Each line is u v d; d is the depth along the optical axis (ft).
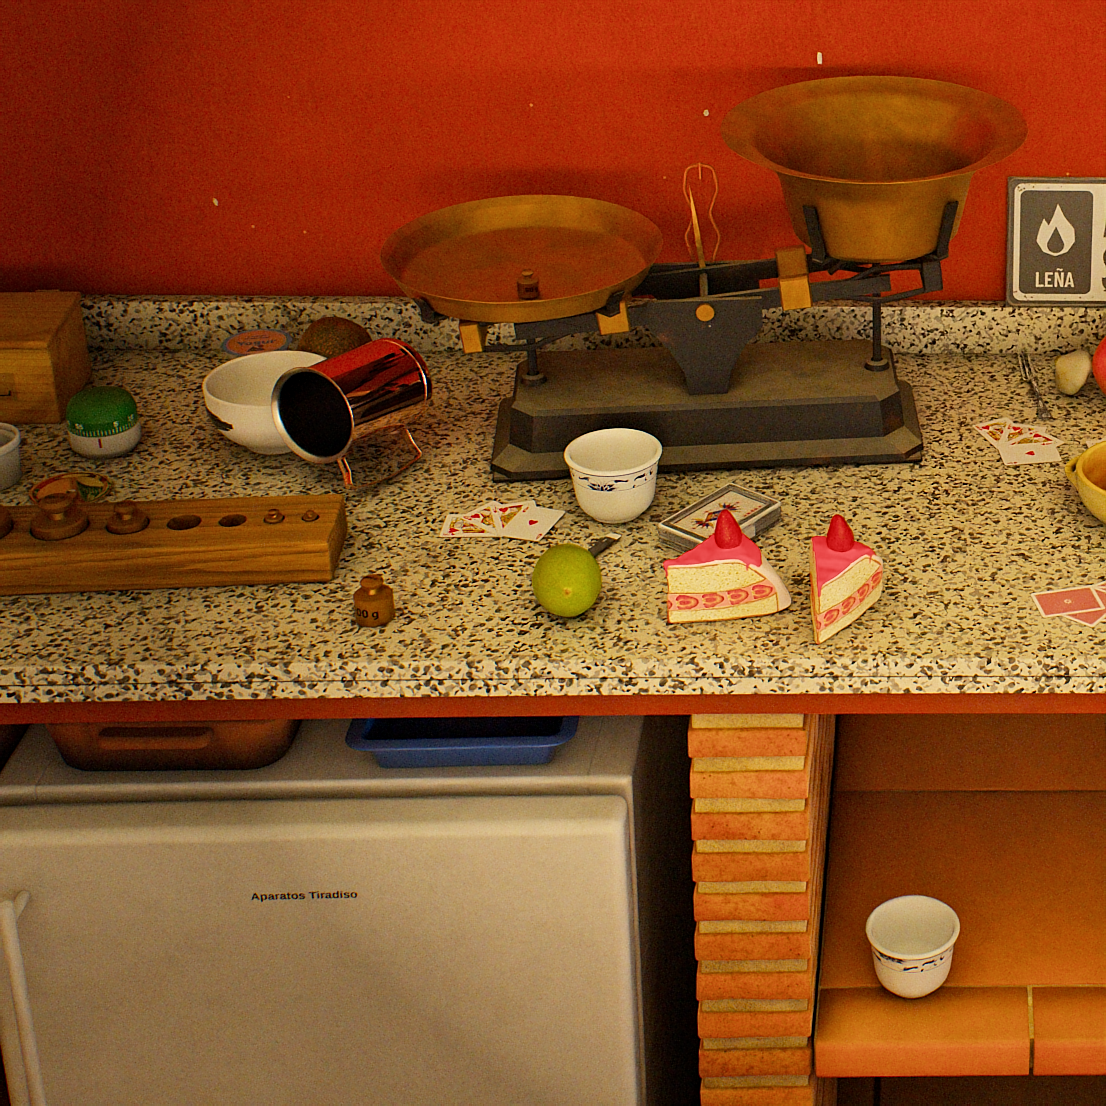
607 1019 7.210
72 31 7.882
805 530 7.269
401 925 7.033
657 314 7.463
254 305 8.242
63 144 8.046
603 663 6.611
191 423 7.823
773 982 7.169
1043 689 6.700
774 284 8.346
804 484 7.529
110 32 7.887
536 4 7.886
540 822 6.928
